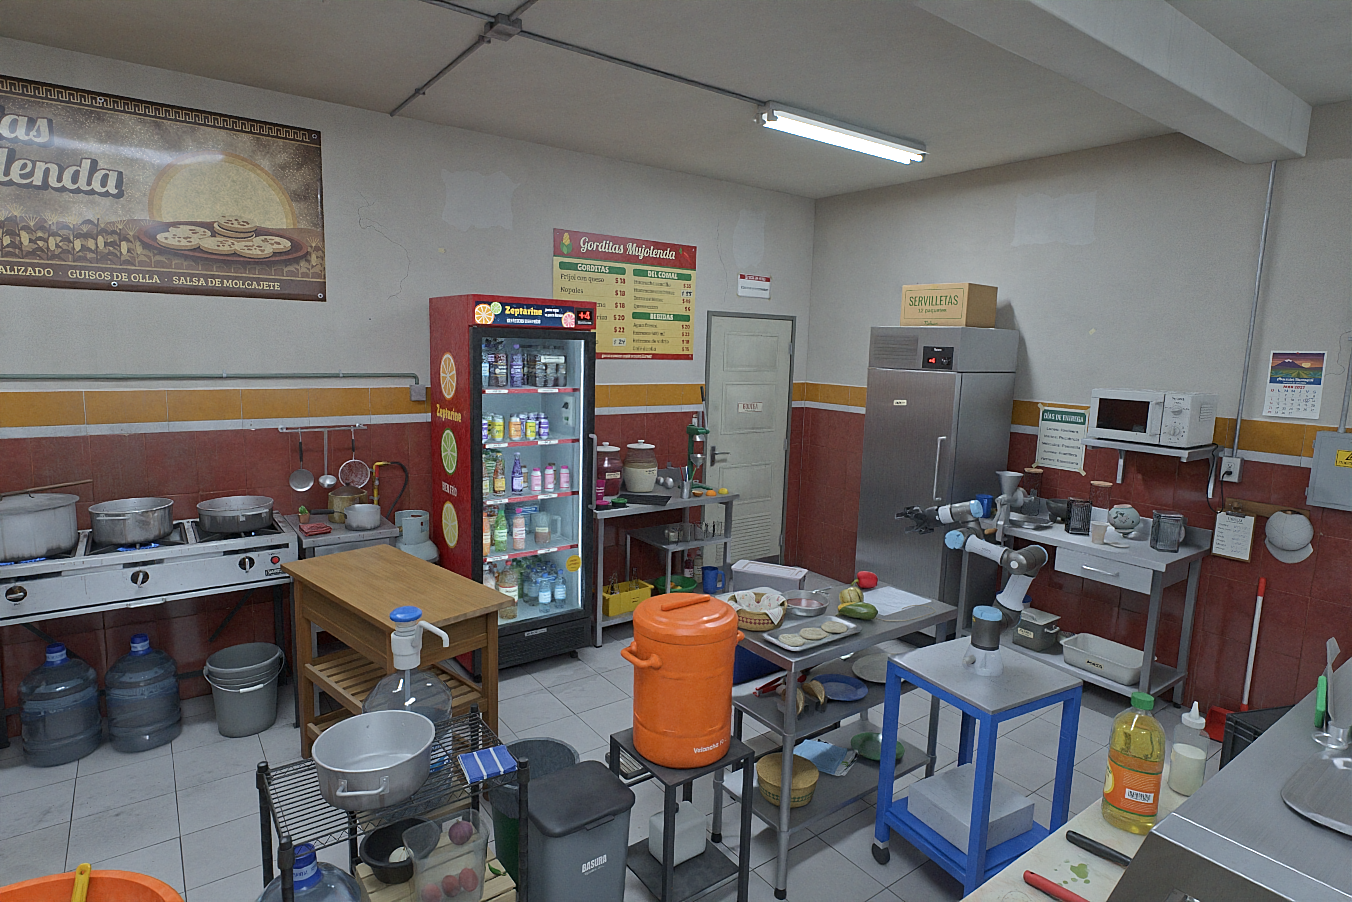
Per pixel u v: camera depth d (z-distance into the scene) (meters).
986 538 4.577
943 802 2.499
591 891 2.149
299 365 3.795
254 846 2.646
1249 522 3.598
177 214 3.408
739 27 2.700
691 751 2.236
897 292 5.243
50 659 3.107
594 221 4.689
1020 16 2.058
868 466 4.709
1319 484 3.341
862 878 2.577
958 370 4.168
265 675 3.366
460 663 4.171
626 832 2.197
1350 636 3.360
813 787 2.589
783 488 6.011
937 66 3.016
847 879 2.570
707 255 5.254
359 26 2.791
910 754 2.935
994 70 3.041
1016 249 4.524
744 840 2.393
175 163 3.381
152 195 3.346
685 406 5.302
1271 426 3.550
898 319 5.249
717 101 3.535
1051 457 4.414
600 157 4.656
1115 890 0.672
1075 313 4.263
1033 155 4.335
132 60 3.221
